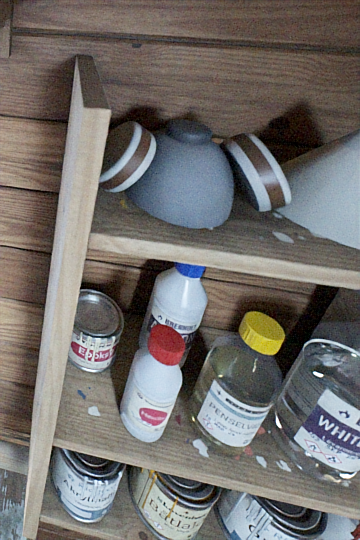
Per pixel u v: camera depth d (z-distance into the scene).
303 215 0.325
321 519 0.440
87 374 0.504
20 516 0.723
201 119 0.456
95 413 0.458
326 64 0.406
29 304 0.644
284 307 0.543
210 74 0.433
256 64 0.419
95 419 0.452
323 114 0.427
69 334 0.350
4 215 0.575
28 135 0.510
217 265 0.293
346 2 0.380
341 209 0.310
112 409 0.464
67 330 0.348
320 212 0.318
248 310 0.557
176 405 0.471
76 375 0.502
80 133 0.266
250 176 0.306
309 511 0.448
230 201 0.322
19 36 0.458
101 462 0.486
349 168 0.317
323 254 0.290
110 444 0.428
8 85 0.487
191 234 0.308
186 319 0.469
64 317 0.342
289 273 0.284
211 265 0.295
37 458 0.447
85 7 0.431
